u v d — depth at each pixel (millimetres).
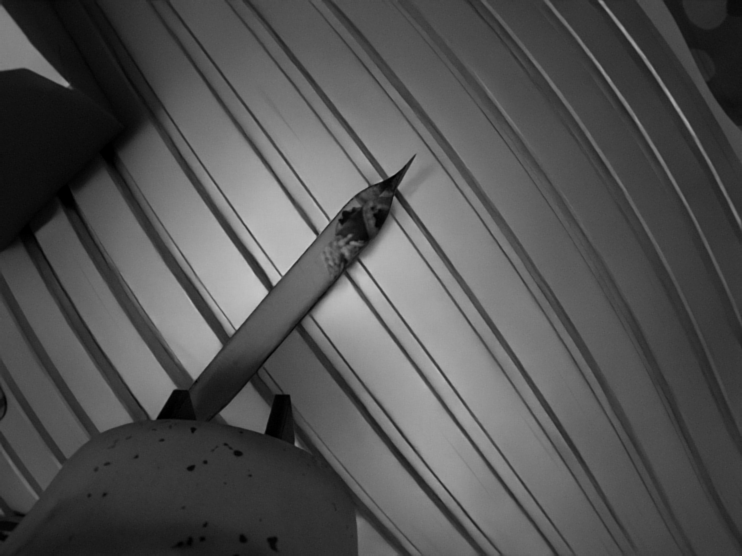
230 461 69
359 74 194
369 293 209
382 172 197
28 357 194
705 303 201
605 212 198
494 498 202
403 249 197
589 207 198
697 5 178
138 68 192
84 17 189
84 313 194
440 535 202
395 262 197
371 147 195
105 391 196
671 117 206
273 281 208
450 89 195
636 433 202
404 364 198
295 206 196
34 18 131
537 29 195
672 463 204
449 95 195
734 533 216
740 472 206
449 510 214
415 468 212
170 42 191
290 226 195
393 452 200
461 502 201
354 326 197
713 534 206
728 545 207
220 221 196
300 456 79
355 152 207
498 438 201
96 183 193
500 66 195
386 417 211
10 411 195
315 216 207
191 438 73
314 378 198
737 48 169
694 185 199
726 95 189
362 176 196
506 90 195
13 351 194
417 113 202
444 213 197
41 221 192
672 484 204
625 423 206
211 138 193
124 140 192
